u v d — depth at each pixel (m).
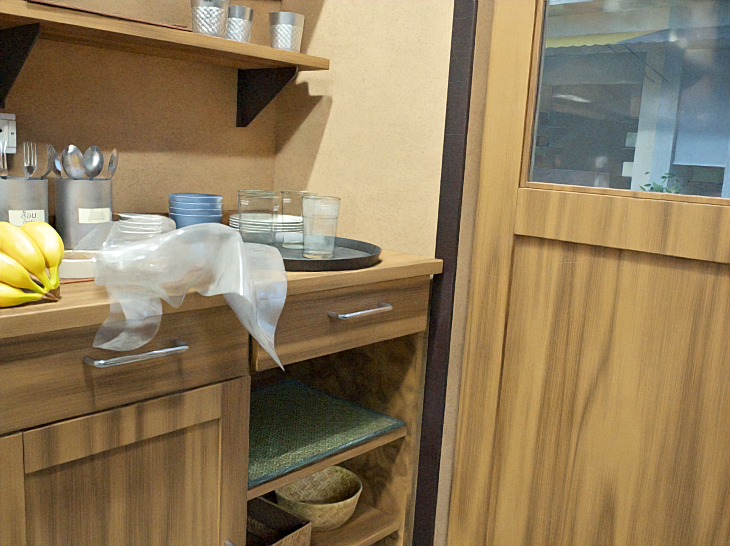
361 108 1.519
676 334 1.159
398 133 1.456
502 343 1.378
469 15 1.299
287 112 1.681
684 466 1.169
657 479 1.203
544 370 1.333
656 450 1.200
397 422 1.453
